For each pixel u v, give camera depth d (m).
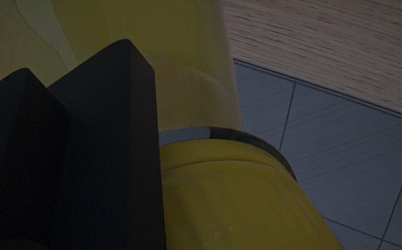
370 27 0.413
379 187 1.226
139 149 0.051
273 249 0.057
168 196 0.062
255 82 1.294
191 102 0.092
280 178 0.070
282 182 0.070
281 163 0.077
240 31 0.465
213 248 0.056
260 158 0.071
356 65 0.428
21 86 0.055
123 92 0.057
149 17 0.089
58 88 0.069
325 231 0.065
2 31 0.089
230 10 0.463
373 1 0.406
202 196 0.061
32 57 0.085
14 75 0.060
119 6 0.089
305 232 0.062
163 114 0.092
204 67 0.089
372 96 0.429
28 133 0.050
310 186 1.307
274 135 1.312
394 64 0.413
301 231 0.061
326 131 1.248
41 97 0.056
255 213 0.061
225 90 0.093
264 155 0.073
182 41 0.089
